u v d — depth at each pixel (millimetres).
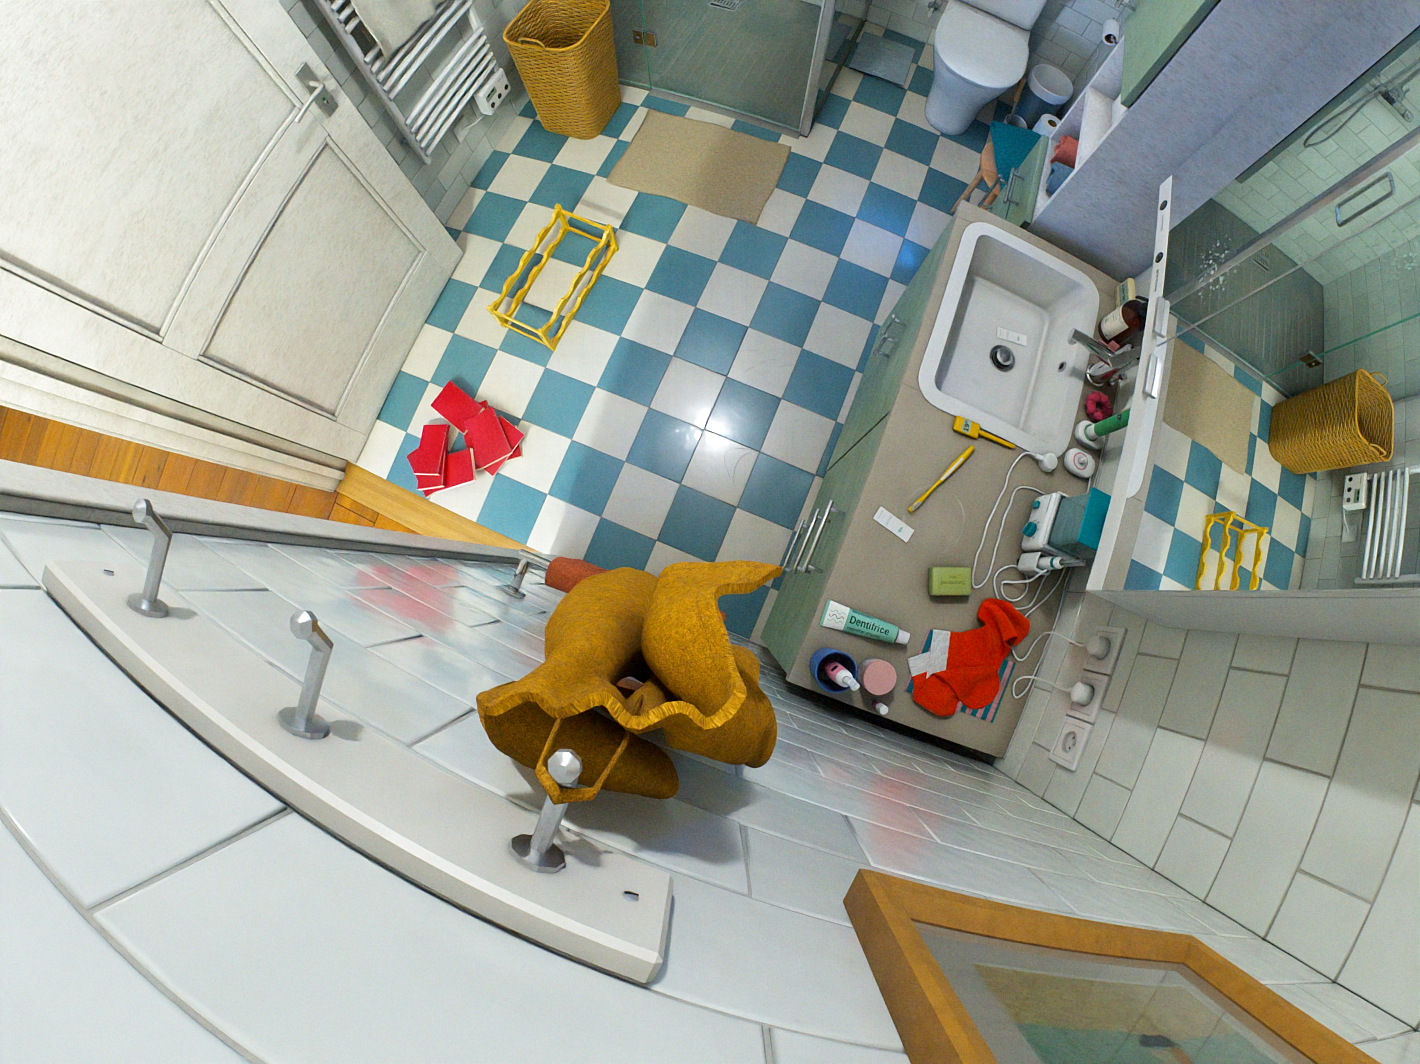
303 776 183
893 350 1418
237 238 1062
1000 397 1253
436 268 1921
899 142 2126
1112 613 908
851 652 1070
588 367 2005
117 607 200
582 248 2053
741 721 358
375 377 1864
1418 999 175
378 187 1443
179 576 311
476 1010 134
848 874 350
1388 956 226
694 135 2109
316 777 187
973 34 1692
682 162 2094
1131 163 882
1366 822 320
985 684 1059
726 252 2056
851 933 268
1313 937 312
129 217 765
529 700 242
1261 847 431
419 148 1624
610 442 1978
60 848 90
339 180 1301
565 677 260
